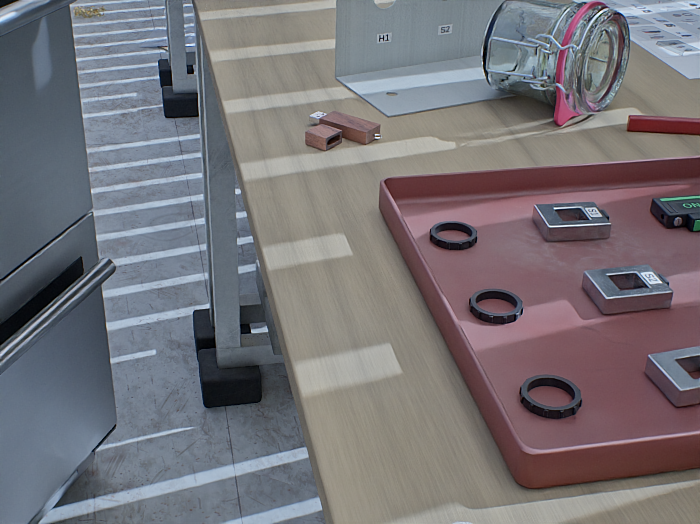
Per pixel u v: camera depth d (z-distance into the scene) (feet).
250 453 5.461
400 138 2.511
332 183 2.286
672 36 3.251
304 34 3.188
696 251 2.030
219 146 5.097
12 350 3.891
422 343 1.757
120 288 6.851
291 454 5.462
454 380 1.669
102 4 12.384
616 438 1.532
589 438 1.531
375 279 1.936
